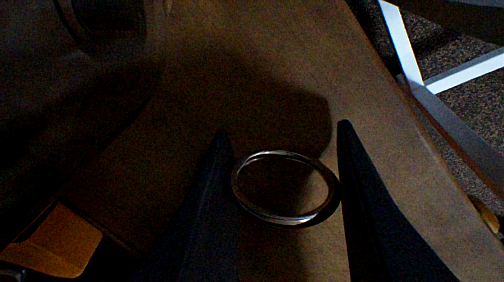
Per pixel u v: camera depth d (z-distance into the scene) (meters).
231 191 0.074
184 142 0.098
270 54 0.078
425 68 0.758
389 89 0.079
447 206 0.098
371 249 0.053
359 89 0.080
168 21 0.077
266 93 0.084
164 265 0.057
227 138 0.085
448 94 0.786
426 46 0.729
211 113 0.090
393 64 0.763
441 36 0.713
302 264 0.124
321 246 0.117
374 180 0.062
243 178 0.103
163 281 0.055
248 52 0.078
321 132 0.089
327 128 0.088
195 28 0.077
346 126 0.075
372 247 0.053
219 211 0.075
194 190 0.069
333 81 0.080
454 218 0.100
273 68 0.080
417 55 0.743
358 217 0.062
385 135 0.086
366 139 0.088
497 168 0.405
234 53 0.079
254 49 0.078
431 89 0.652
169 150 0.100
